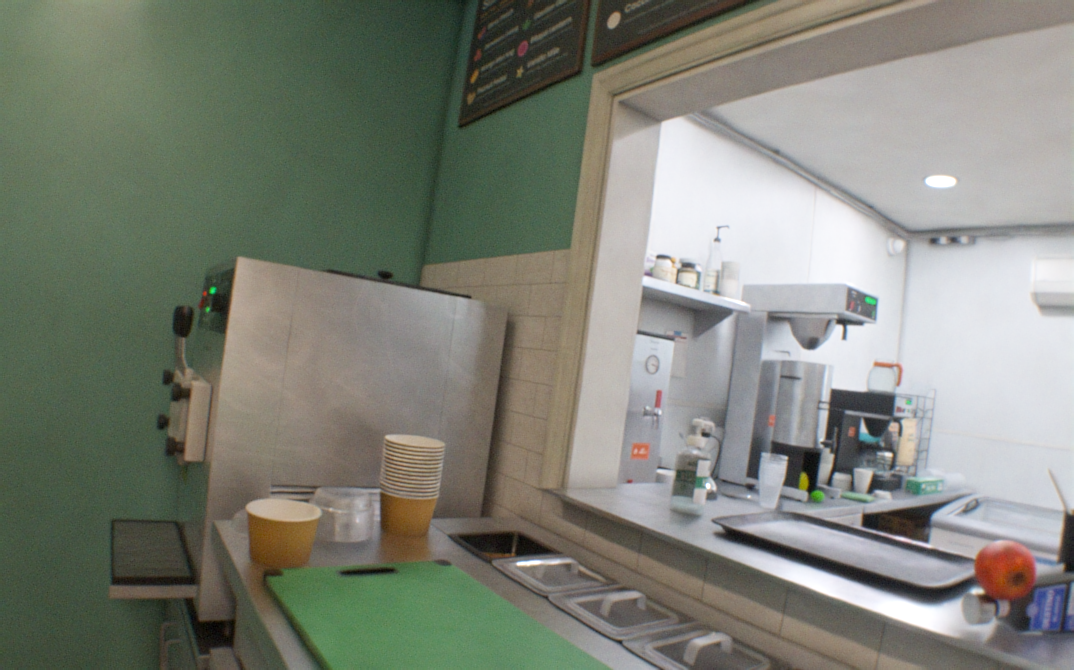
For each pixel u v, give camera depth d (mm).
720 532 1075
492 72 1790
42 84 1369
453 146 1960
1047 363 3217
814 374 2589
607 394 1354
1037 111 2068
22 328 1390
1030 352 3305
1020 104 2056
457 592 883
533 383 1453
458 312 1440
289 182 1767
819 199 3334
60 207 1426
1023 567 623
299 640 683
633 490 1383
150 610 1591
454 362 1441
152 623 1594
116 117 1486
